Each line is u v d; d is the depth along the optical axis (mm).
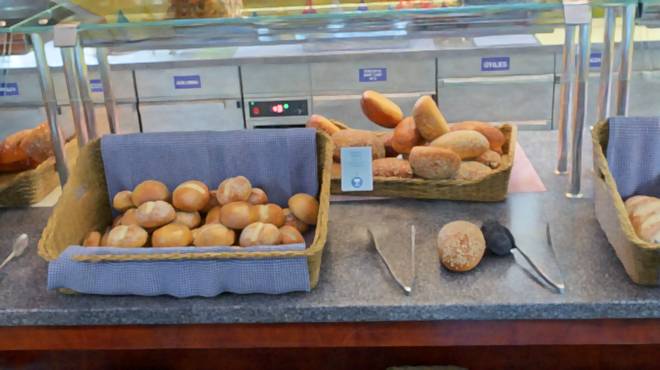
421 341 1680
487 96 3609
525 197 2067
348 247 1863
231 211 1783
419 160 2031
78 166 1906
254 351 2079
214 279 1662
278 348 2070
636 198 1830
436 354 2044
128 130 3790
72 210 1848
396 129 2232
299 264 1646
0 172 2448
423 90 3627
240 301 1664
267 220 1840
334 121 2443
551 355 2021
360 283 1704
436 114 2132
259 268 1652
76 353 2121
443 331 1666
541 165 2264
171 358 2106
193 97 3716
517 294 1625
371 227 1955
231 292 1701
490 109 3632
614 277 1665
